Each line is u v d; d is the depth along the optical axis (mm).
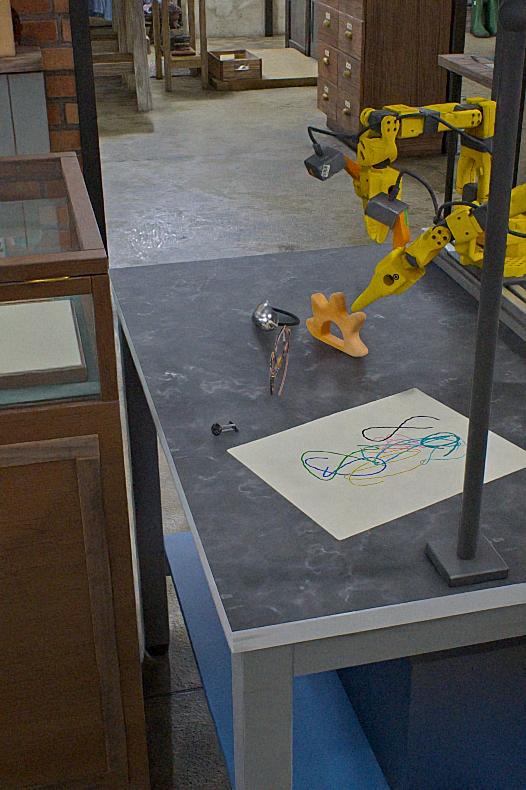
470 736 1379
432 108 1476
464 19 5099
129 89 6815
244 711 997
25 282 1218
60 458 1327
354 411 1303
